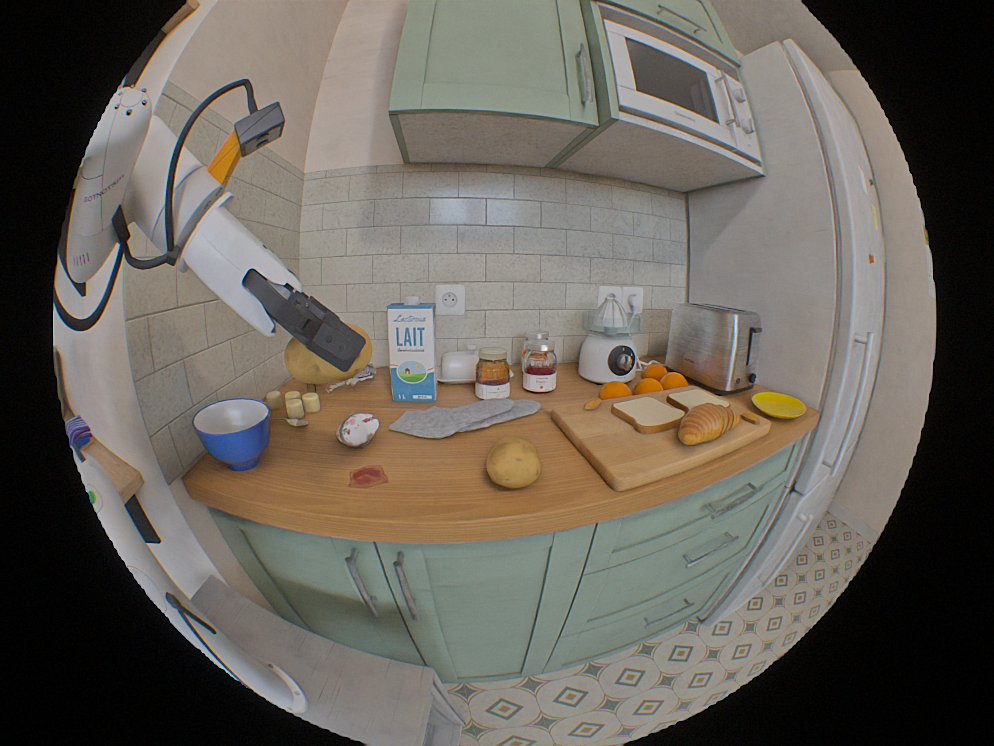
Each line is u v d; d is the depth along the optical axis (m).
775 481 0.476
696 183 0.811
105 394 0.181
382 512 0.316
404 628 0.375
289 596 0.343
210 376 0.393
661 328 1.006
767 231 0.618
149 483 0.212
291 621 0.346
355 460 0.419
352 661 0.190
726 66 0.535
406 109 0.494
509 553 0.377
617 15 0.480
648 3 0.452
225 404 0.380
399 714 0.113
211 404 0.356
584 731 0.207
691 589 0.498
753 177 0.621
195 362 0.353
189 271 0.336
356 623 0.371
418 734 0.077
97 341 0.171
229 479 0.299
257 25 0.289
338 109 0.757
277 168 0.600
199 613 0.070
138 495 0.205
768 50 0.368
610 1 0.438
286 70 0.498
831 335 0.426
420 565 0.352
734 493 0.450
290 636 0.193
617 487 0.355
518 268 0.906
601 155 0.721
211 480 0.280
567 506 0.337
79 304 0.144
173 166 0.110
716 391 0.631
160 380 0.258
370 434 0.455
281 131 0.202
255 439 0.329
